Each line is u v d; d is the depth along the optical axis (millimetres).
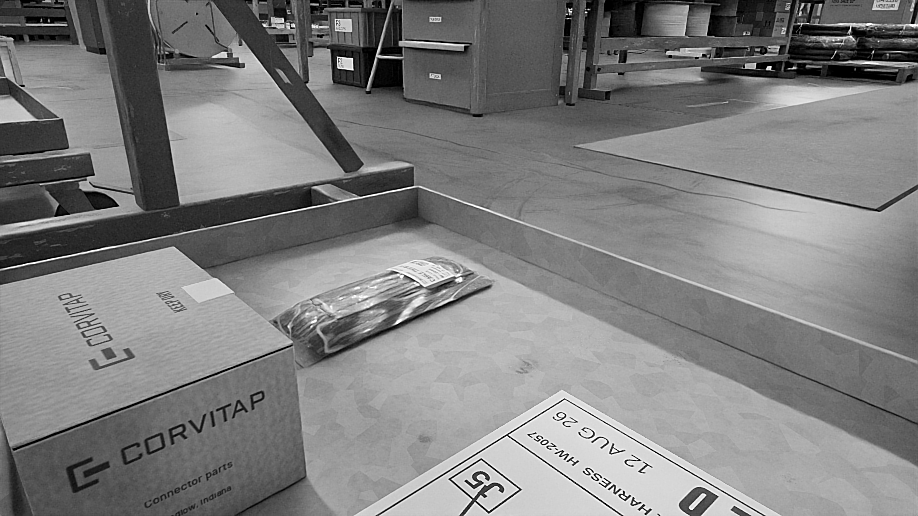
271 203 757
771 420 330
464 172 1539
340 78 3484
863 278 937
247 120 2240
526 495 273
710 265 976
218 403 238
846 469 294
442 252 558
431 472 286
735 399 348
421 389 351
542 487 278
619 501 271
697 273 943
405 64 2727
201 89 3141
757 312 384
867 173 1591
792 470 293
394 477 284
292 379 260
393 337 408
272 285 483
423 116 2411
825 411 338
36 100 1120
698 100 3089
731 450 306
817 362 363
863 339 754
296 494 272
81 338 254
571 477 284
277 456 266
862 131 2232
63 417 204
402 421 323
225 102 2691
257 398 250
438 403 339
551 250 513
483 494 273
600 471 289
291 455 272
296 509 264
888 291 892
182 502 240
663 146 1889
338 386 353
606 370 374
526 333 417
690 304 421
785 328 373
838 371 355
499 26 2416
